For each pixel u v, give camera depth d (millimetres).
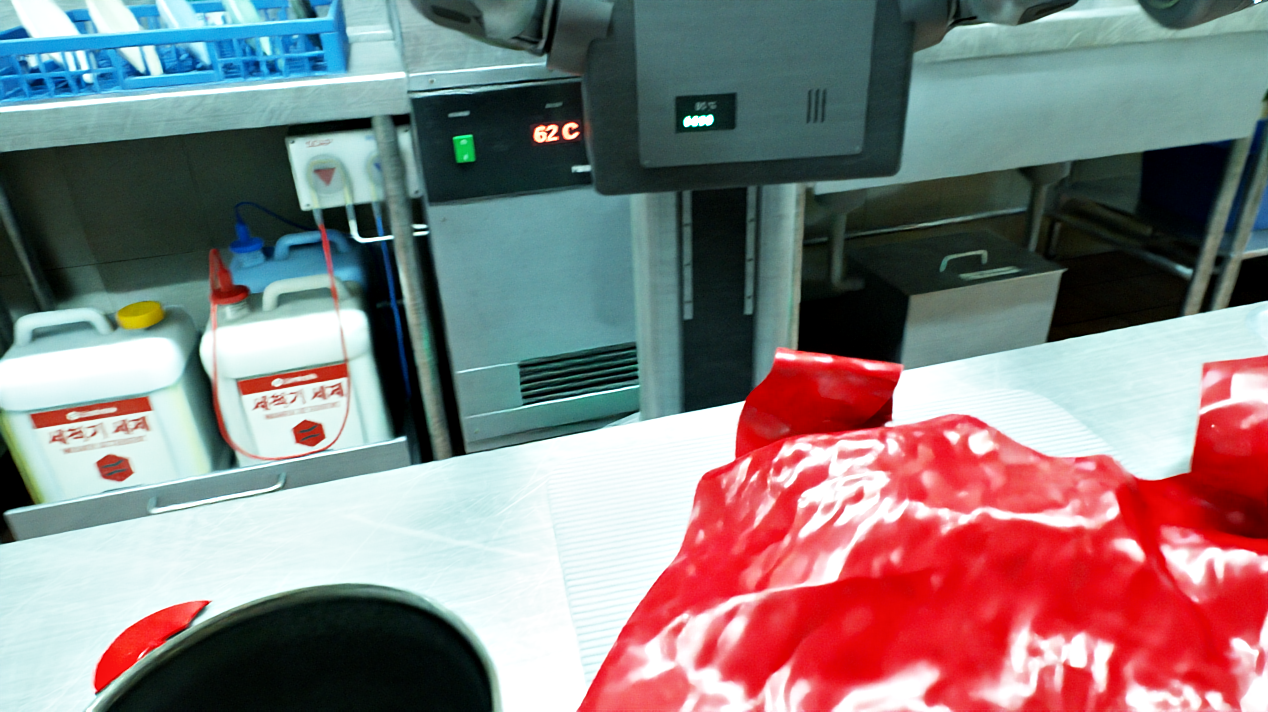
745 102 917
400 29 1277
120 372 1444
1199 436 320
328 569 348
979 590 292
